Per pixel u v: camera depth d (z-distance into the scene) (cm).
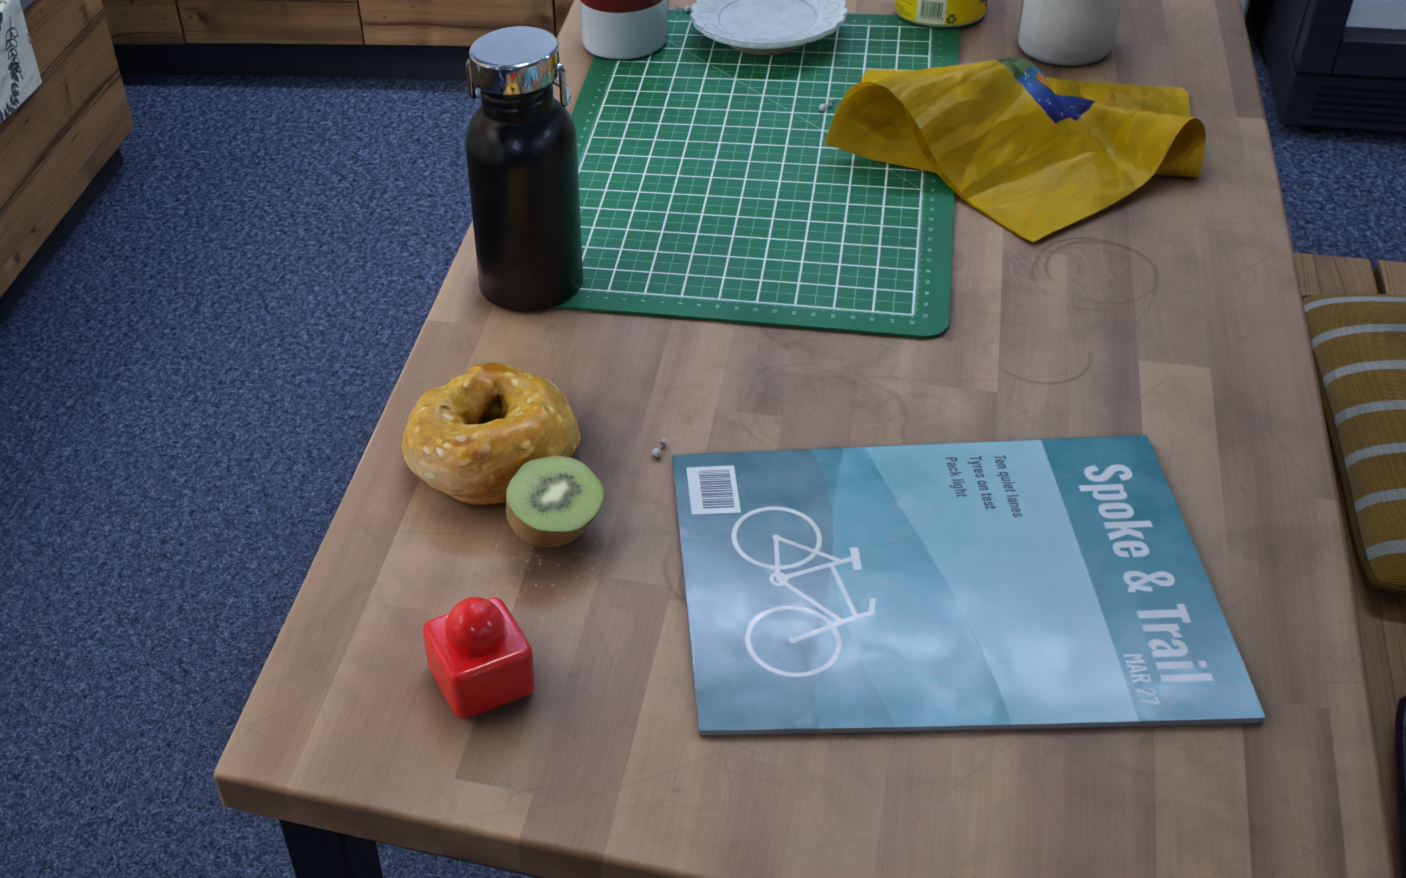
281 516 201.0
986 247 98.1
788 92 116.1
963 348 91.5
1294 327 87.0
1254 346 86.5
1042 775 69.2
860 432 88.1
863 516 82.6
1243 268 91.7
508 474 86.9
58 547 205.3
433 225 243.4
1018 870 66.0
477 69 91.8
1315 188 208.0
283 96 285.0
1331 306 122.4
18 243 241.8
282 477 206.5
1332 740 67.0
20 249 242.6
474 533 88.4
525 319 102.0
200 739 176.4
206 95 291.4
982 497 81.8
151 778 173.6
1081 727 70.5
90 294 248.5
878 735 72.8
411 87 278.0
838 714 73.6
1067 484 81.2
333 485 203.3
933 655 74.9
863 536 81.6
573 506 84.0
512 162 94.0
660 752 74.8
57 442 221.9
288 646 85.0
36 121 241.4
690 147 112.9
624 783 74.0
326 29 272.9
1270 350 86.0
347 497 92.8
